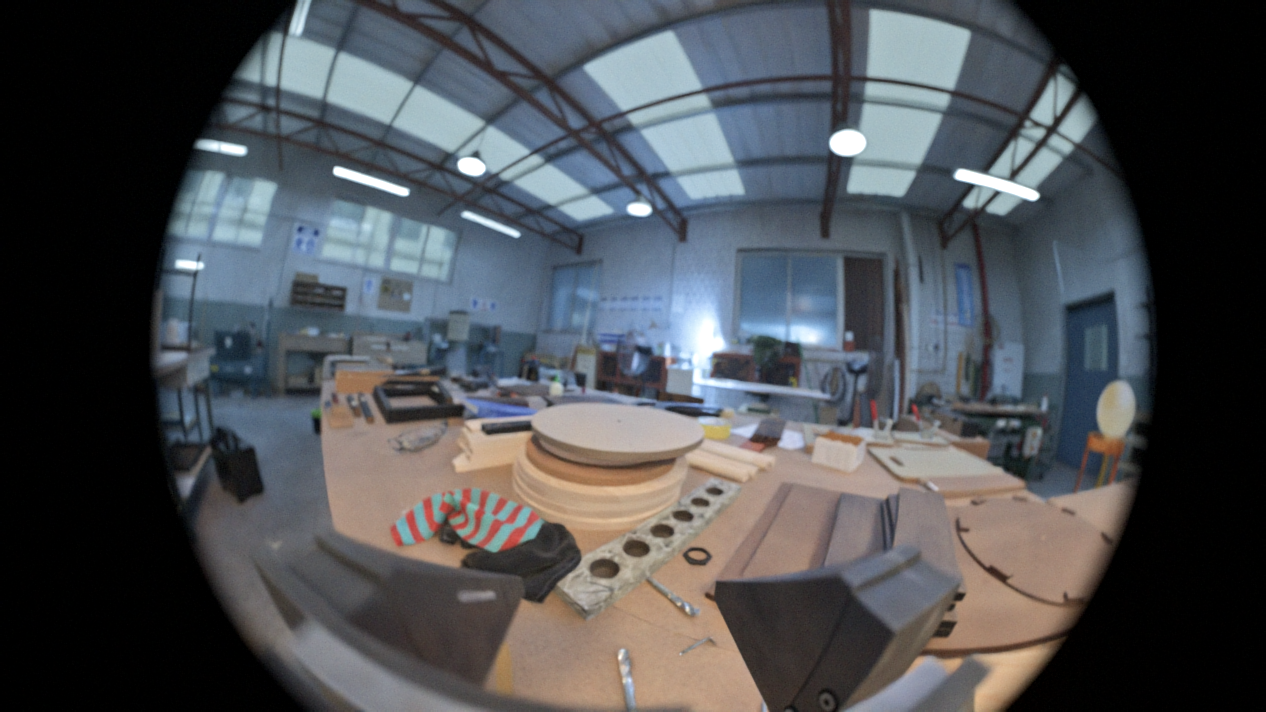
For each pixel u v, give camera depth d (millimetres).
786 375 3650
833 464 728
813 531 382
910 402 2076
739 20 1143
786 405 3978
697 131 2649
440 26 883
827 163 2596
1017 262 2005
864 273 3562
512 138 2733
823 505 468
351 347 2625
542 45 1426
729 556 364
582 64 1647
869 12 658
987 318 2322
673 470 548
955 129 1254
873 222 3373
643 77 1911
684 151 3058
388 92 1356
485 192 3982
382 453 474
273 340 1593
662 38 1428
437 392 1015
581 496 419
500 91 1915
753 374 3855
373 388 916
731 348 4409
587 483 445
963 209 2320
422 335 3982
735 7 1006
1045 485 780
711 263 4604
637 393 5086
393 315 3458
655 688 142
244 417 772
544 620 212
